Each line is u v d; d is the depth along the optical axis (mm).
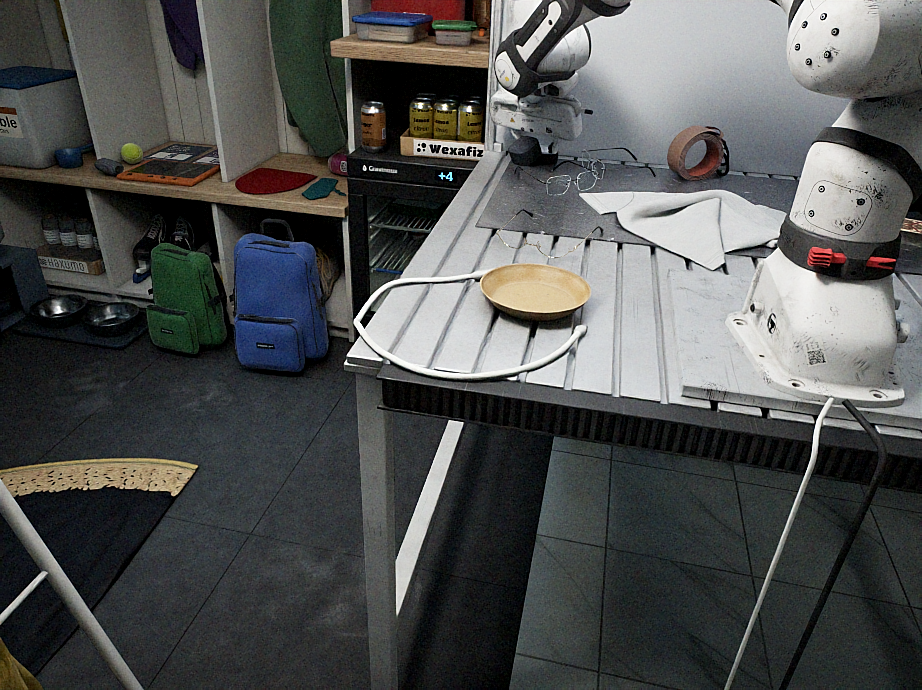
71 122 2263
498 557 1481
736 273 1032
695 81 1429
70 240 2484
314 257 1941
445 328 863
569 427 745
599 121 1507
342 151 2394
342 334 2251
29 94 2088
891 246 730
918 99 686
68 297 2314
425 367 782
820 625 1363
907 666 1293
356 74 1925
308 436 1812
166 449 1748
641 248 1104
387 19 1660
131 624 1310
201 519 1546
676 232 1122
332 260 2404
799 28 637
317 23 2060
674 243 1103
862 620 1377
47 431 1793
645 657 1288
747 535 1563
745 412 726
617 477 1716
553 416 746
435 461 1412
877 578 1470
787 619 1372
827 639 1336
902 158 676
